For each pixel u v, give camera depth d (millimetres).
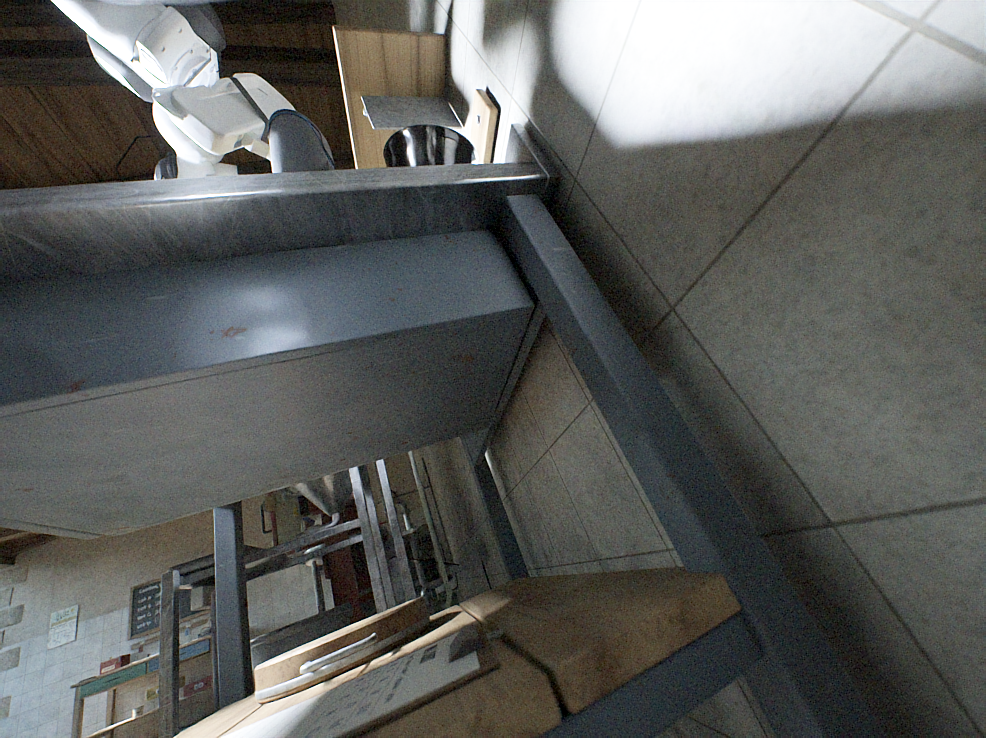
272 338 326
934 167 163
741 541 255
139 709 3928
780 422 259
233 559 791
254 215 340
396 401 480
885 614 222
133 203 296
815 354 228
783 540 277
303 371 354
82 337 296
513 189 422
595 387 339
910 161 170
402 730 200
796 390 244
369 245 407
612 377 313
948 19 148
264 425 412
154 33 412
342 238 395
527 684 198
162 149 2341
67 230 293
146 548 5044
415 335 372
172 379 299
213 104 476
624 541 494
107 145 2190
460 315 377
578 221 424
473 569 2118
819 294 218
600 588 361
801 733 214
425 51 654
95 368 284
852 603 240
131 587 4767
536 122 456
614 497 492
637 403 302
